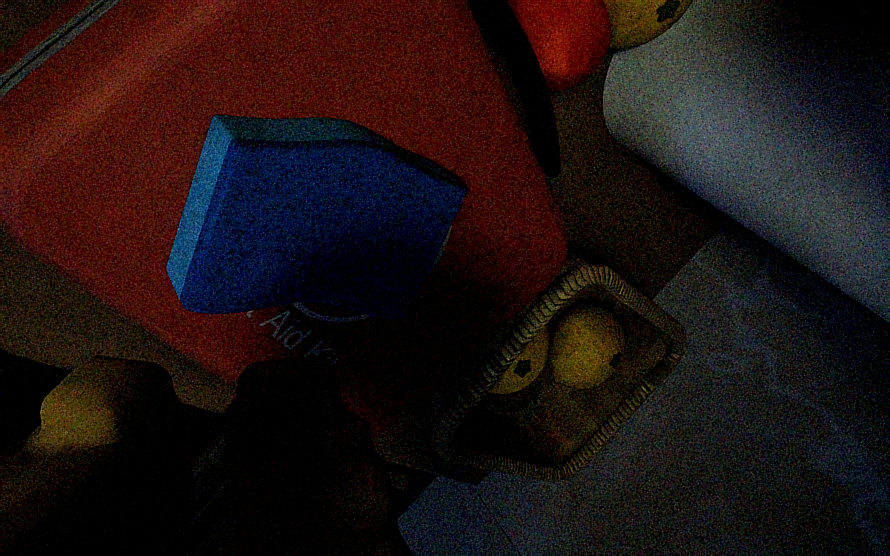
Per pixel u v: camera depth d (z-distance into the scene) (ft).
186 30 0.713
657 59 1.351
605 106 1.496
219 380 1.365
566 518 3.304
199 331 0.924
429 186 0.879
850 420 2.829
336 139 0.790
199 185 0.773
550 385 2.038
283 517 0.290
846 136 1.085
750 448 2.990
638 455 3.235
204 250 0.756
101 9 0.754
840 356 2.938
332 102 0.844
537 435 2.001
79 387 0.344
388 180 0.838
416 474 3.850
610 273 1.443
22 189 0.709
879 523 2.648
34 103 0.710
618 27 1.202
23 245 0.755
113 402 0.337
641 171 1.716
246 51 0.753
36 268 1.043
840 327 2.981
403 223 0.889
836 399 2.885
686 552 2.969
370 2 0.800
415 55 0.872
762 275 3.244
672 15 1.197
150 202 0.788
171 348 1.260
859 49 1.145
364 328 1.094
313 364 0.364
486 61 0.944
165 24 0.710
